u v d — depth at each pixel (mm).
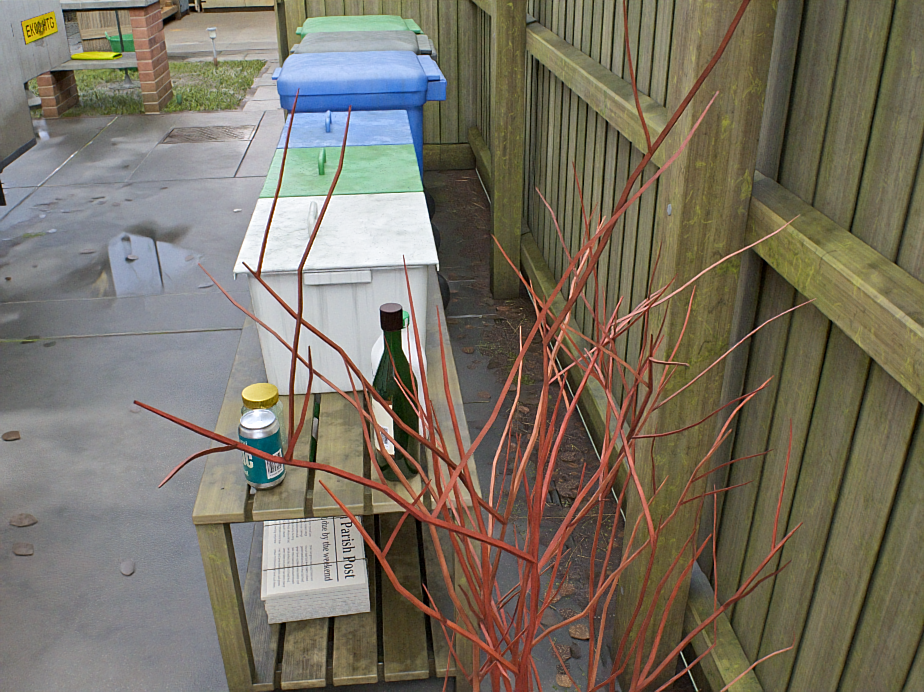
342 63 2771
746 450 1363
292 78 2649
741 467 1387
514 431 2447
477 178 4666
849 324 946
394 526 1926
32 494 2191
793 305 1181
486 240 3827
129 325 3076
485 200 4337
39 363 2825
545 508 2138
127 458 2337
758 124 1134
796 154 1145
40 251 3748
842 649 1080
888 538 975
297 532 1798
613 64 1996
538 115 2941
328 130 2380
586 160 2306
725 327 1274
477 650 699
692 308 1253
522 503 2156
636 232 1886
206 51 8912
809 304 1132
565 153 2542
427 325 1928
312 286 1544
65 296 3310
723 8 1060
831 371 1087
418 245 1595
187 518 2108
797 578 1203
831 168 1056
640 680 722
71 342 2960
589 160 2267
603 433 2083
